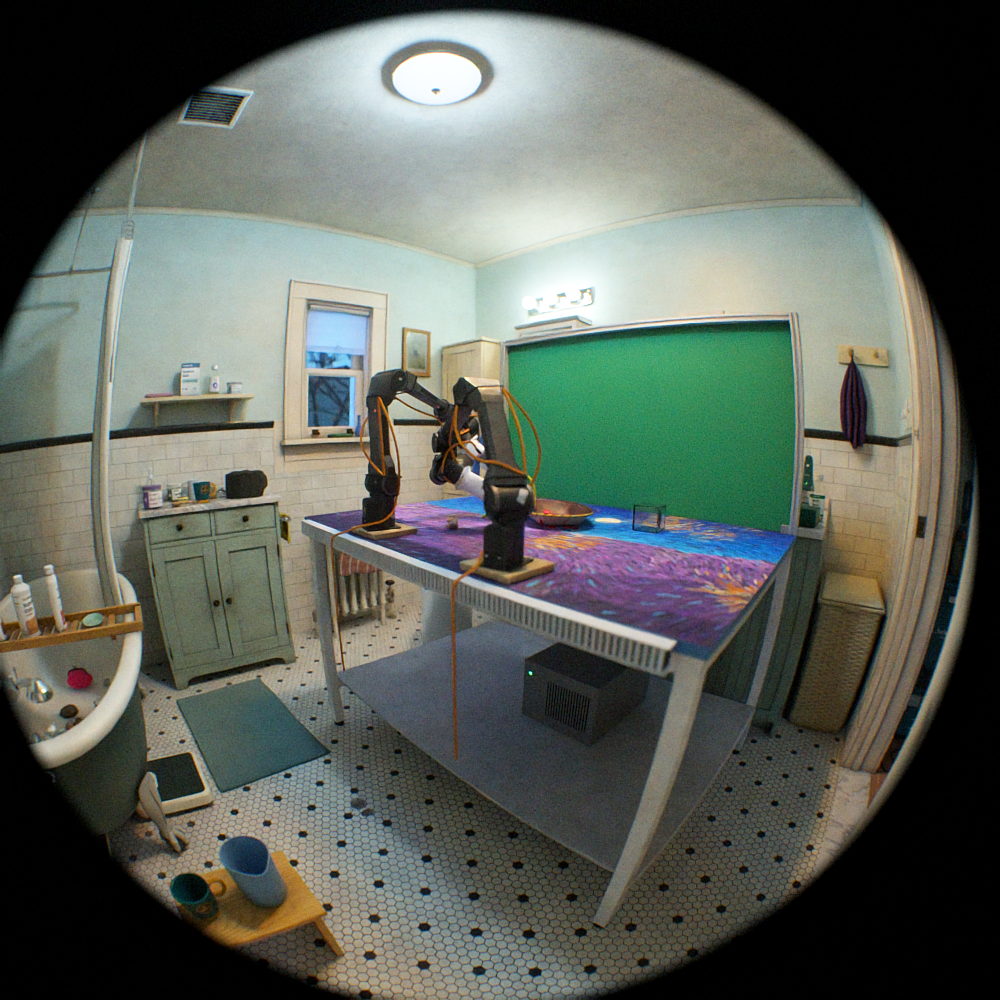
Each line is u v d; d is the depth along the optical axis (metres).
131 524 1.730
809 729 1.303
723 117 0.965
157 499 1.602
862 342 1.343
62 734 0.490
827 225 1.295
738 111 0.893
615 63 0.823
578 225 2.258
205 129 0.998
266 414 2.199
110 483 1.629
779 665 1.310
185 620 1.690
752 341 1.195
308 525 1.389
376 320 2.553
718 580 0.788
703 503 1.420
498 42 0.783
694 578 0.810
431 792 1.257
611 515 1.526
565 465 1.852
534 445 1.963
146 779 0.769
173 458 1.859
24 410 1.224
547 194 1.904
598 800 0.940
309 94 0.975
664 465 1.519
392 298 2.624
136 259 1.491
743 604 0.654
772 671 1.331
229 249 1.845
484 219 2.250
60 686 1.137
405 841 1.026
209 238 1.746
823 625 1.286
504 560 0.838
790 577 1.280
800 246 1.449
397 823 1.101
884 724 0.905
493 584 0.817
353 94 1.028
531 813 0.914
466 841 1.037
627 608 0.677
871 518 1.430
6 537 1.203
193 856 0.783
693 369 1.379
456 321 3.006
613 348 1.605
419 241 2.565
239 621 1.884
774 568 0.851
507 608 0.753
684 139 1.198
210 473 2.013
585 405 1.741
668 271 2.030
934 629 0.990
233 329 1.978
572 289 2.358
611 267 2.278
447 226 2.347
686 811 0.841
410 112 1.192
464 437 1.421
